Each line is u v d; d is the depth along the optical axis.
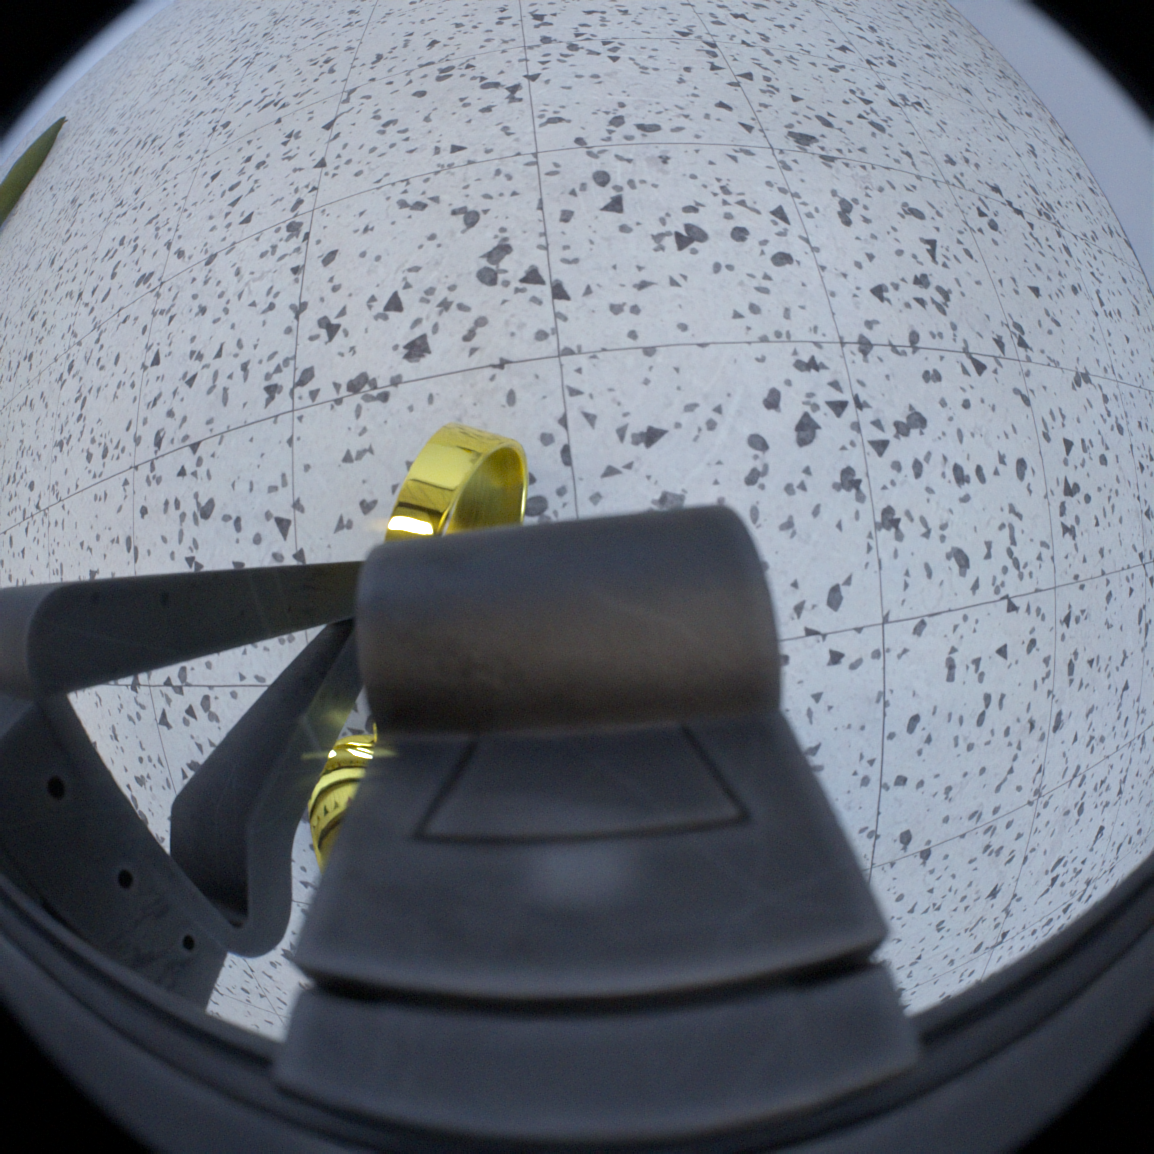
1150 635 0.097
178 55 0.110
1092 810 0.099
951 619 0.101
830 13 0.097
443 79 0.104
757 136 0.101
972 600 0.101
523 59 0.103
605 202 0.103
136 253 0.109
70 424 0.111
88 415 0.110
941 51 0.095
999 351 0.099
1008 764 0.101
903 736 0.102
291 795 0.058
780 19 0.099
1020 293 0.098
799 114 0.100
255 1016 0.111
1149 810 0.096
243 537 0.107
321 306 0.106
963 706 0.101
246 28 0.108
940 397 0.101
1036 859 0.100
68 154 0.115
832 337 0.102
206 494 0.108
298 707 0.065
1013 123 0.095
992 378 0.100
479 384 0.105
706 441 0.103
